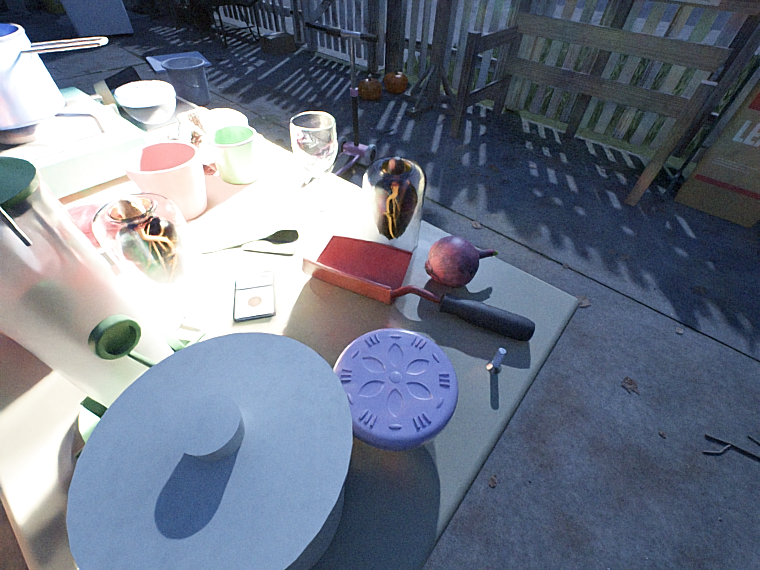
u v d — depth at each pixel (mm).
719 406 1157
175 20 4272
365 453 341
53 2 4644
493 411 374
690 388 1198
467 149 2370
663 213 1921
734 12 1807
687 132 2177
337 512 247
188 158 578
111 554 159
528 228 1787
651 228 1822
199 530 166
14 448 333
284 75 3287
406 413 298
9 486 312
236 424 178
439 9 2394
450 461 338
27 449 333
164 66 2491
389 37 3011
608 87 2205
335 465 188
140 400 208
